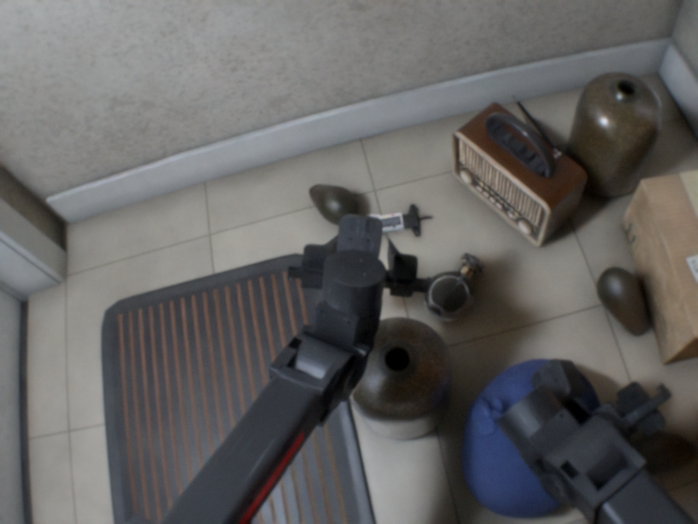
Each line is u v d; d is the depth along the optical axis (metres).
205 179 1.111
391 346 0.721
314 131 1.052
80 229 1.128
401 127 1.089
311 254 0.729
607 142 0.842
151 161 1.047
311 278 0.726
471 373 0.890
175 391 0.953
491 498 0.726
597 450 0.459
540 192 0.839
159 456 0.912
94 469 0.923
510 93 1.052
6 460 0.903
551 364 0.617
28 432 0.969
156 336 0.999
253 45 0.858
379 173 1.060
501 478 0.700
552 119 1.048
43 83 0.820
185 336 0.990
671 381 0.827
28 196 1.032
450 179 1.031
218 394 0.939
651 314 0.862
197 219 1.086
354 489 0.847
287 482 0.865
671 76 1.009
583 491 0.442
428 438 0.861
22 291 1.073
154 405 0.949
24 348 1.038
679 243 0.769
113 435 0.940
